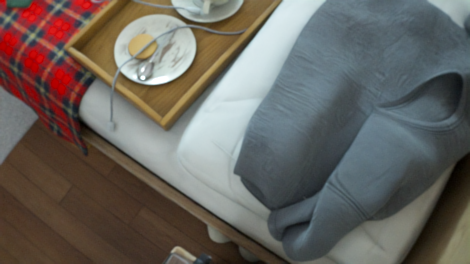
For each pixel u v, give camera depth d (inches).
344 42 29.59
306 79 28.29
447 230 26.92
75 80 34.93
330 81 28.06
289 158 26.08
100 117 34.82
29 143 57.52
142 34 35.10
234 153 29.08
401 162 24.97
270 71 30.16
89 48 35.32
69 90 34.95
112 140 36.12
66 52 35.71
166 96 34.15
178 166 33.41
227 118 29.86
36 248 53.61
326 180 27.64
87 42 35.47
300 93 27.70
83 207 55.03
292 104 27.19
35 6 37.14
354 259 27.67
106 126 34.91
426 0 30.59
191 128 30.72
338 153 27.84
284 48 30.49
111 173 56.19
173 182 34.95
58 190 55.68
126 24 35.86
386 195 24.96
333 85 27.94
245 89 30.24
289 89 27.81
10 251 53.50
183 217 54.50
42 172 56.38
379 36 29.63
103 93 34.76
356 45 29.47
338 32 29.77
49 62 35.52
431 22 29.71
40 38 36.18
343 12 30.04
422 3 30.24
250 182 28.72
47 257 53.28
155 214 54.65
